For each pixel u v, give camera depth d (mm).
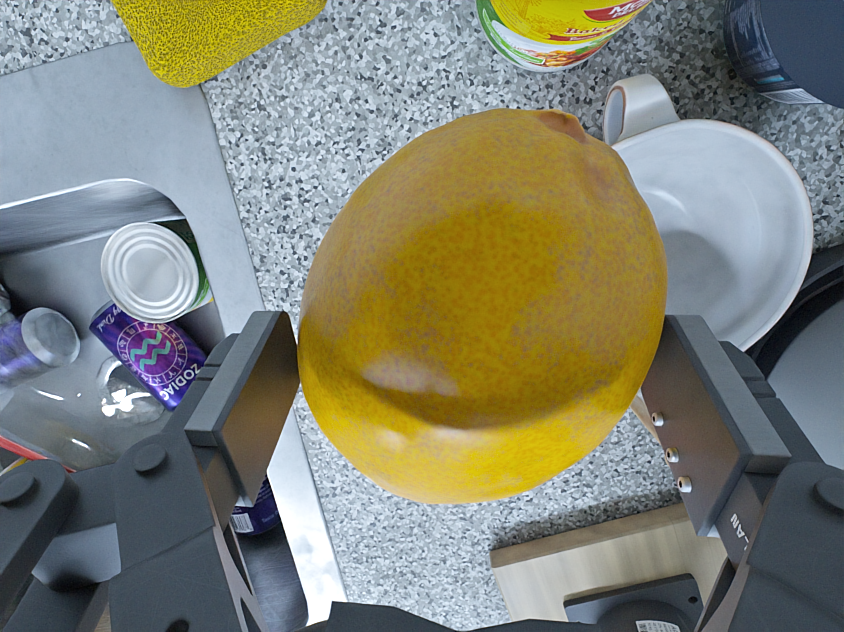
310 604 346
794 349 240
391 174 89
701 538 292
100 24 264
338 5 252
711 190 235
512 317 75
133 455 77
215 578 55
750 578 52
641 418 218
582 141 89
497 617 338
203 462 81
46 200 297
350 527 330
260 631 68
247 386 91
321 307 94
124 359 434
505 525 319
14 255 478
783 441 76
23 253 477
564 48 212
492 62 252
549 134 84
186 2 229
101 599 81
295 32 257
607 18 177
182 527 66
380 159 269
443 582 334
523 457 88
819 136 248
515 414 80
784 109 247
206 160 275
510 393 78
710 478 79
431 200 80
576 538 306
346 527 330
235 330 299
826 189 254
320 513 327
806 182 254
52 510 71
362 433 94
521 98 255
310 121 267
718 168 223
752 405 77
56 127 277
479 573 330
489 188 77
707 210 243
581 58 237
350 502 325
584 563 303
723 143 207
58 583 78
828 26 186
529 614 316
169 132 273
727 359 86
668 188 247
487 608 337
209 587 55
